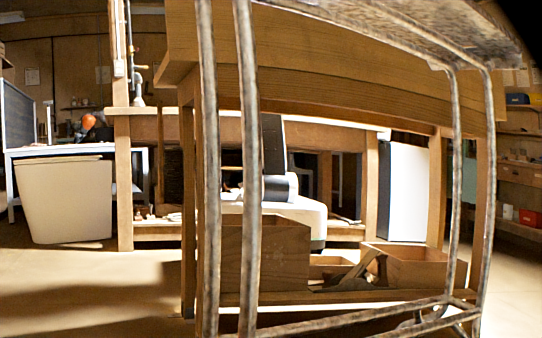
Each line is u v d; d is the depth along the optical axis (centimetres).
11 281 220.6
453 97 72.7
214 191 65.2
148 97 622.1
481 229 114.9
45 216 301.1
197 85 108.4
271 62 102.3
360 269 126.5
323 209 175.1
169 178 148.6
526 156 256.3
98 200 305.0
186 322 157.2
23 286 210.9
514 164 257.5
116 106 246.9
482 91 95.3
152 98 622.2
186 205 148.1
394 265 129.3
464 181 126.0
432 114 101.6
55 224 304.8
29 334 153.4
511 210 289.1
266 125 176.5
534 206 279.3
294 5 58.7
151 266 237.4
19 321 166.0
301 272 128.3
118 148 254.5
